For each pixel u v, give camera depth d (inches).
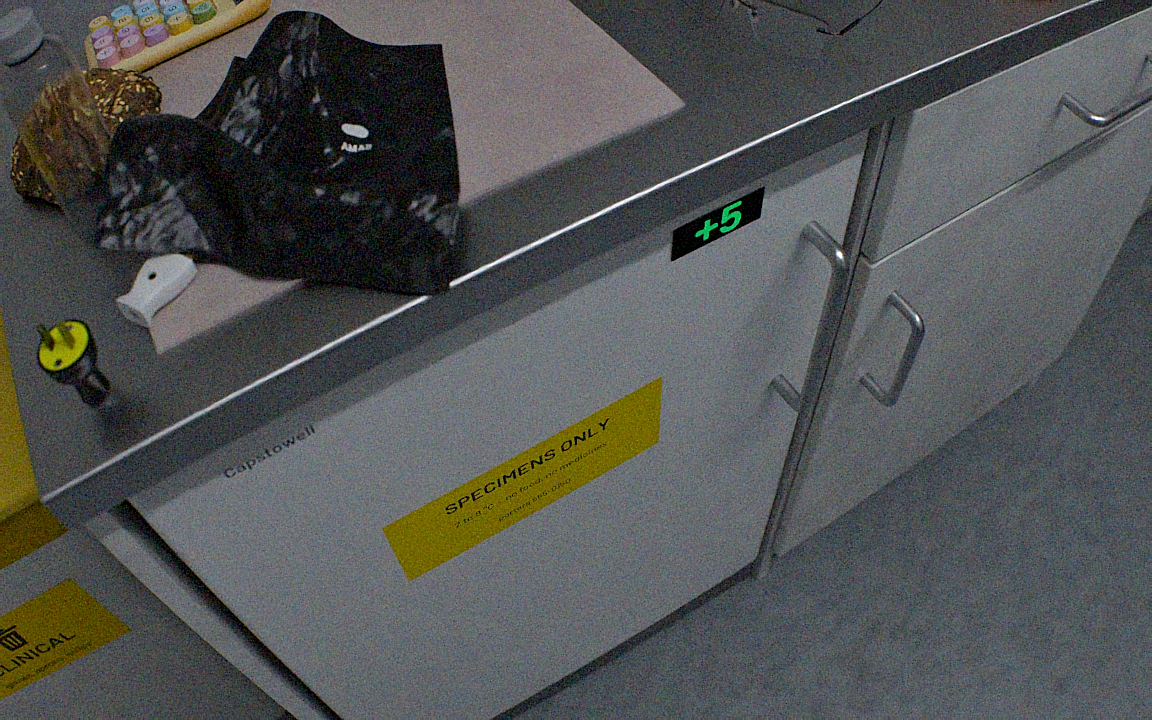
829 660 49.76
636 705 48.73
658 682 49.44
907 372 33.86
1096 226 41.75
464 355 22.68
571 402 27.04
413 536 27.45
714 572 46.75
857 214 28.97
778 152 22.29
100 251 20.29
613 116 21.99
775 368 33.20
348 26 24.66
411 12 24.88
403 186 18.93
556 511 31.58
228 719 42.61
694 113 22.19
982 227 33.23
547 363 24.93
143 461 17.52
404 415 23.03
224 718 42.30
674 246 24.27
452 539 28.91
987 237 34.21
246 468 20.96
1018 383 53.50
